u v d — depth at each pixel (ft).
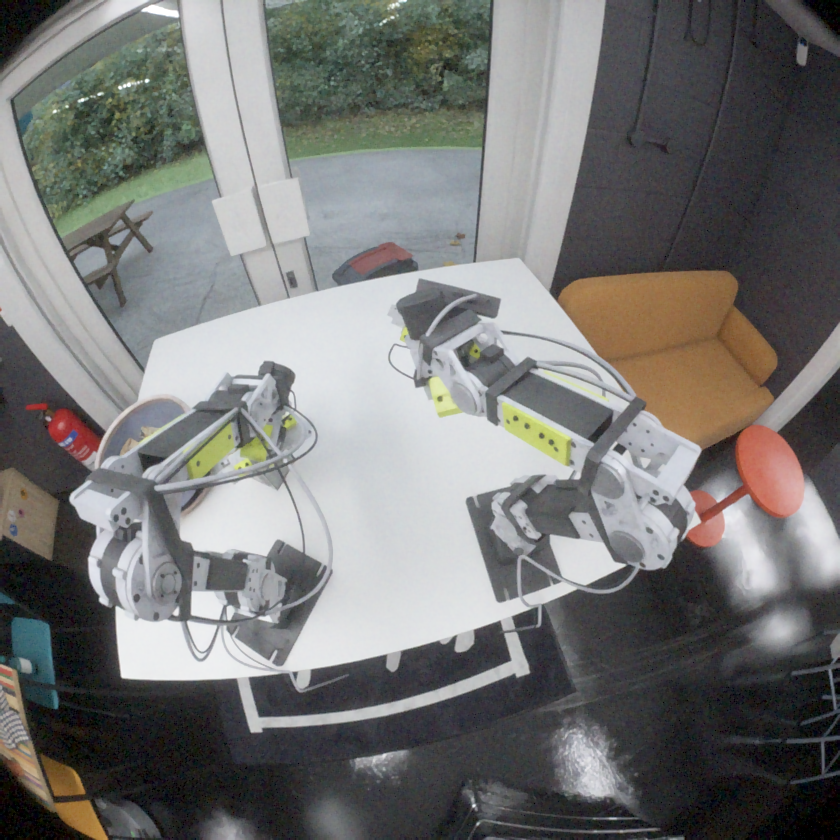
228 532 2.118
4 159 1.088
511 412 1.177
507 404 1.194
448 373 1.359
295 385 2.828
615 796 2.627
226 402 1.305
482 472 2.399
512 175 3.440
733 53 1.819
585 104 2.504
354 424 2.616
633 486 0.900
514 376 1.273
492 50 2.300
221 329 3.263
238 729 3.237
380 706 3.626
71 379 3.083
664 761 2.820
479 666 3.942
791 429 5.964
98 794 1.219
